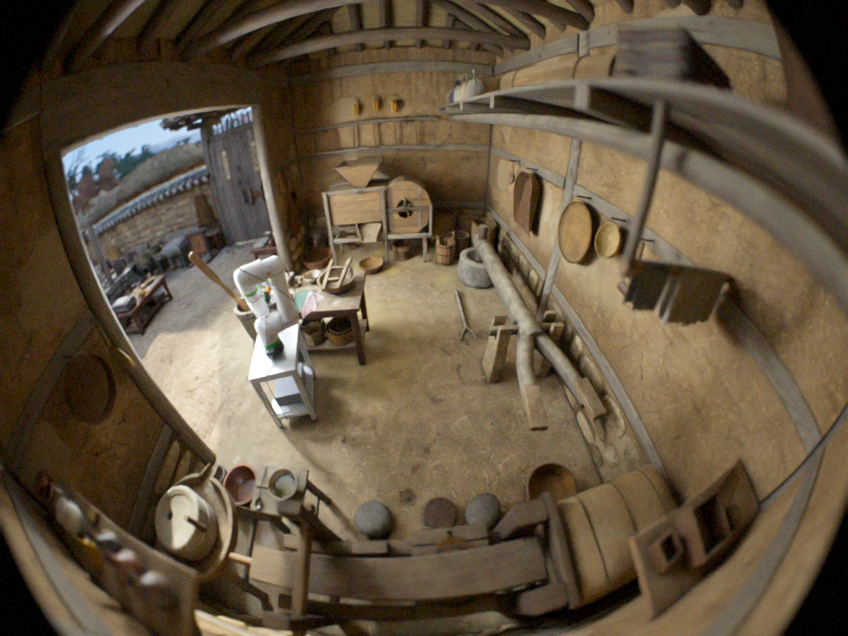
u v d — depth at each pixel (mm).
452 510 1468
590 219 1532
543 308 2517
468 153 3648
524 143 2513
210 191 4119
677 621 200
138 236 4212
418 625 1003
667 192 922
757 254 460
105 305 774
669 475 936
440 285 3376
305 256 3859
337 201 3259
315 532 936
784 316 347
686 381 906
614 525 770
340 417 2025
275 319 1626
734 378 610
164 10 411
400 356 2503
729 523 340
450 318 2898
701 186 358
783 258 327
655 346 1139
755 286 491
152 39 520
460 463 1749
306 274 2324
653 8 467
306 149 3420
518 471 1675
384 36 1819
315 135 3315
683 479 831
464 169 3795
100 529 293
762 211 196
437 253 3669
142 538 736
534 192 2259
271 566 816
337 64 2734
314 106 3054
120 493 702
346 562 863
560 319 2171
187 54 902
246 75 1784
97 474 579
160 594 238
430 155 3651
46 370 362
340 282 2034
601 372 1638
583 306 1863
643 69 357
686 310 697
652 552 417
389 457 1791
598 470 1584
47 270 366
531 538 884
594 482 1535
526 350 1822
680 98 258
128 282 2951
